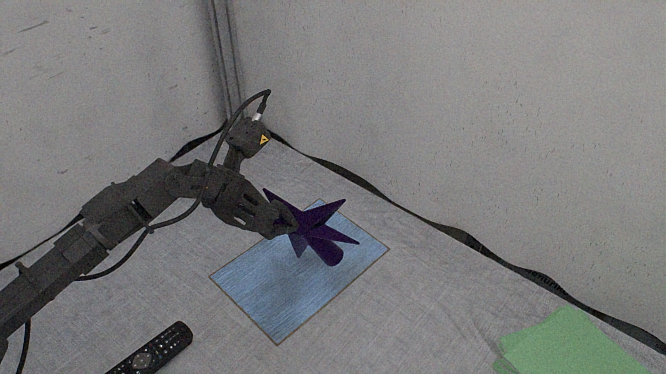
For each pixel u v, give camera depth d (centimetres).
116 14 99.0
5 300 54.6
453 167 101.0
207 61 123.3
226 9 114.4
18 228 102.4
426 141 100.8
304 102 118.3
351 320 95.1
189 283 100.8
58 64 96.0
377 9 92.2
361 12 95.1
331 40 104.2
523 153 88.5
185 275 102.2
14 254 104.5
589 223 88.7
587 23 70.0
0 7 84.1
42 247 107.1
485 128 92.3
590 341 85.3
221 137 62.0
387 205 116.5
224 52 119.6
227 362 89.0
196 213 114.3
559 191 88.6
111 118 109.1
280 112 128.0
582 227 90.4
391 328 94.0
